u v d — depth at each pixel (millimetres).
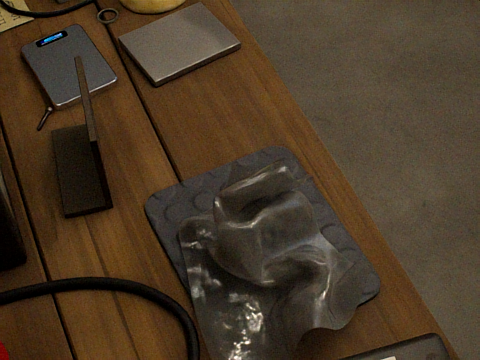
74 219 654
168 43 775
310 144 700
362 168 1824
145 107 736
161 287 612
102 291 611
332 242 630
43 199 668
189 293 604
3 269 622
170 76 748
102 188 637
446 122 1908
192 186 668
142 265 625
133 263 626
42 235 645
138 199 666
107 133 713
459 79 2000
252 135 708
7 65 774
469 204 1752
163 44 774
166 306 596
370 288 603
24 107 737
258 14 2171
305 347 578
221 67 763
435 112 1929
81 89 624
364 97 1965
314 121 1918
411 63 2039
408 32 2116
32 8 829
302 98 1966
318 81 2003
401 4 2191
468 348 1530
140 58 762
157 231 641
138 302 604
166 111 729
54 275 621
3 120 727
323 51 2072
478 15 2160
